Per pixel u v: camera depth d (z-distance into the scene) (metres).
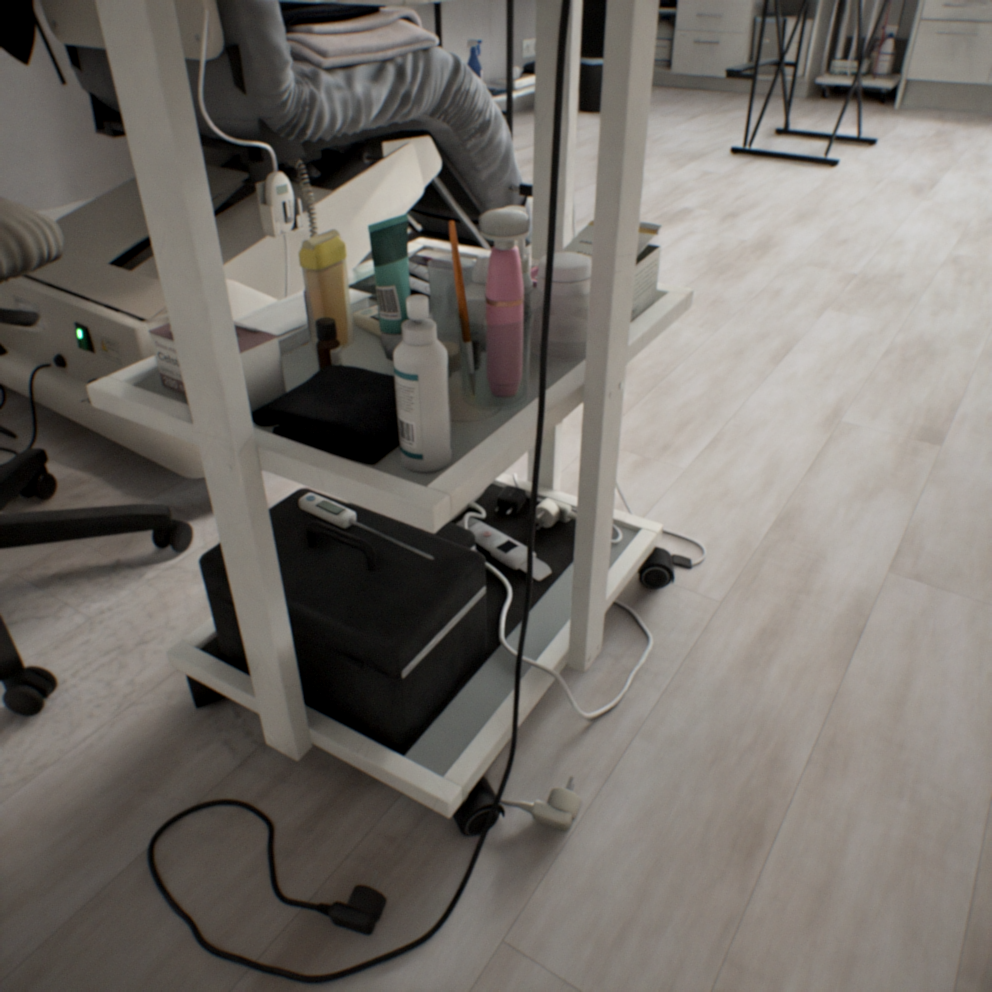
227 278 1.542
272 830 0.947
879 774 1.014
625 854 0.928
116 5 0.562
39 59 2.598
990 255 2.613
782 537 1.410
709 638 1.210
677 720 1.084
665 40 5.387
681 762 1.030
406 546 0.987
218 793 0.997
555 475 1.361
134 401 0.830
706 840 0.942
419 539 1.012
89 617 1.255
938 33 4.429
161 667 1.169
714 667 1.162
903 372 1.931
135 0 0.551
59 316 1.544
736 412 1.776
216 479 0.770
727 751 1.043
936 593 1.289
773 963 0.830
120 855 0.931
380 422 0.754
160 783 1.009
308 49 1.574
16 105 2.582
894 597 1.282
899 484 1.542
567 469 1.592
